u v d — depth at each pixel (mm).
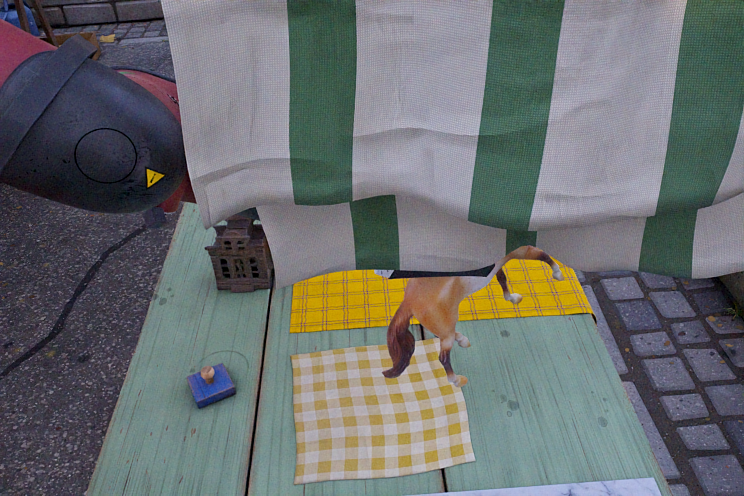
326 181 408
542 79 340
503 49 338
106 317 2002
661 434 1565
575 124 355
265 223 446
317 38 358
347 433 787
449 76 363
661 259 482
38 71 360
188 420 819
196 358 903
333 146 396
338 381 853
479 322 927
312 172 405
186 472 759
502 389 829
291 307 975
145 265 2200
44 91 361
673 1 353
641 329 1843
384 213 482
